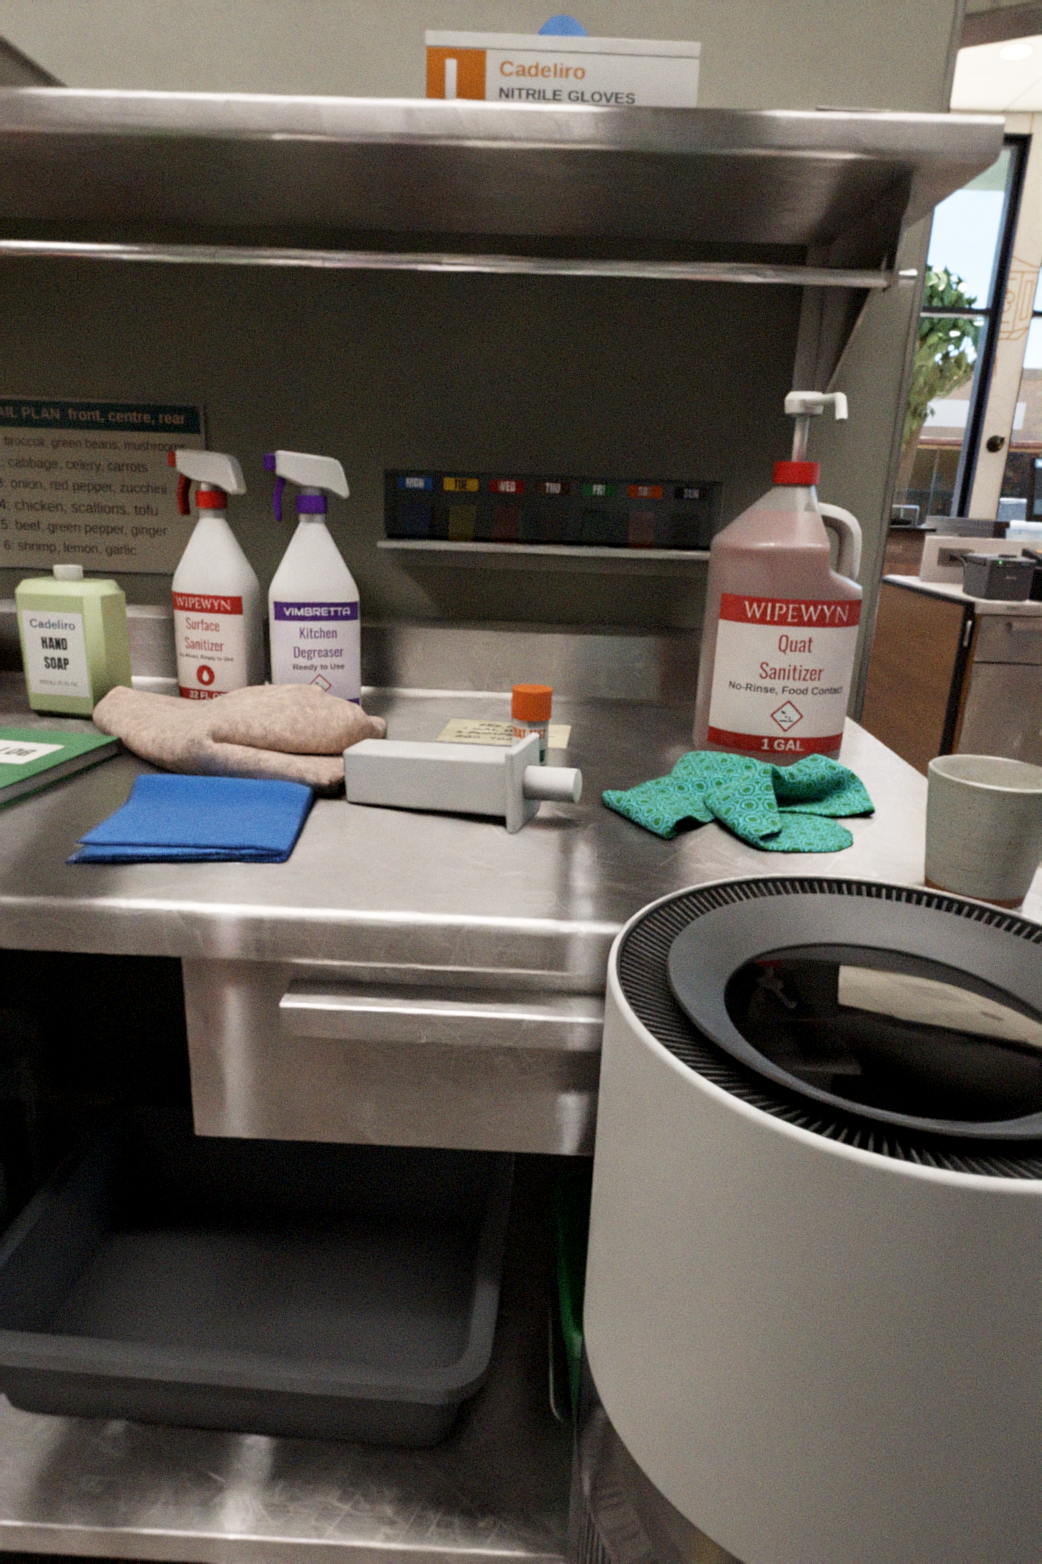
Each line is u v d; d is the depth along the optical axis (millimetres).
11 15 1052
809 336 1118
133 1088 1462
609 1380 405
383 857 695
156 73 1064
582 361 1138
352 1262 1140
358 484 1188
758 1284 322
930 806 658
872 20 1028
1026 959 434
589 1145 677
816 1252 307
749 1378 334
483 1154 1196
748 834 743
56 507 1203
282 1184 1224
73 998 1419
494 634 1203
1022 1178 297
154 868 660
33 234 1116
